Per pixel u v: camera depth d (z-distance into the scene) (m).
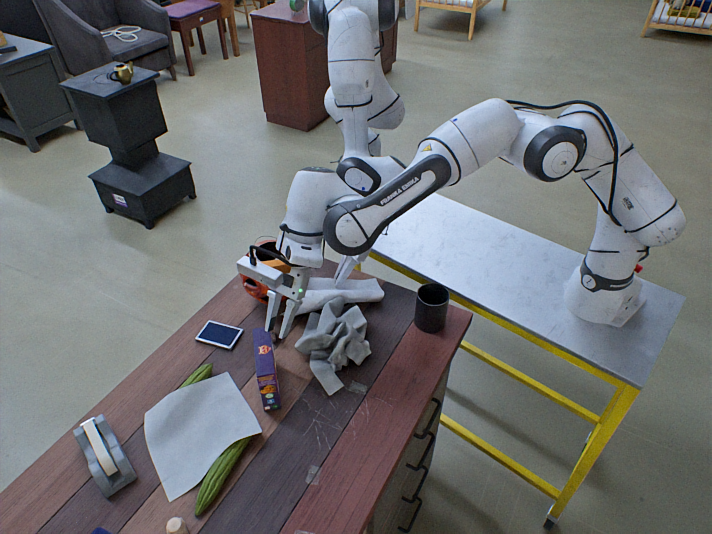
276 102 3.851
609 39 5.442
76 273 2.693
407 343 1.237
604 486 1.831
